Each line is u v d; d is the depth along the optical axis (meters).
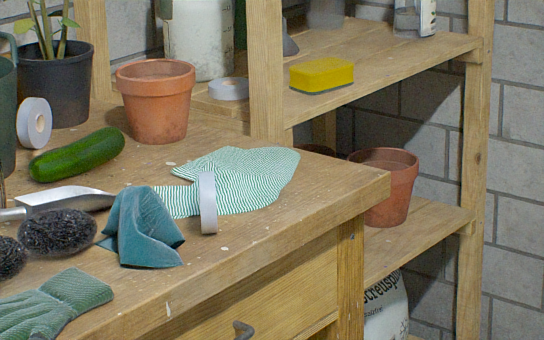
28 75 1.725
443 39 2.227
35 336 1.106
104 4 1.956
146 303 1.213
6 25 1.859
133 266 1.293
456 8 2.339
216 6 1.940
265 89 1.728
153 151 1.656
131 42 2.092
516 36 2.271
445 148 2.463
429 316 2.636
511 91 2.317
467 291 2.456
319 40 2.243
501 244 2.447
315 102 1.860
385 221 2.295
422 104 2.466
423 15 2.185
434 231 2.283
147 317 1.219
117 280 1.260
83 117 1.781
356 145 2.619
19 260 1.270
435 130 2.466
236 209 1.437
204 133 1.726
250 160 1.597
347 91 1.914
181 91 1.648
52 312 1.156
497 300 2.499
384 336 2.406
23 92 1.758
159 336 1.289
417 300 2.644
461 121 2.416
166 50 1.989
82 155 1.552
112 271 1.282
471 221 2.370
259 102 1.744
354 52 2.151
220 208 1.439
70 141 1.706
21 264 1.280
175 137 1.685
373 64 2.068
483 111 2.304
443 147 2.466
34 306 1.165
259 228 1.385
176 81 1.637
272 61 1.719
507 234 2.429
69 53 1.821
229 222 1.404
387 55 2.125
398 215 2.297
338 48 2.181
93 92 1.989
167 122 1.665
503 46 2.297
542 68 2.256
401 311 2.459
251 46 1.720
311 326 1.539
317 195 1.480
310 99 1.876
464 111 2.321
